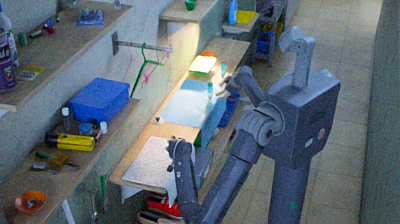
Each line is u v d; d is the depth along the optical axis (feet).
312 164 12.822
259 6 15.624
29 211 4.526
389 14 13.851
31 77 4.084
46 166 5.130
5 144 4.827
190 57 10.169
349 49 18.361
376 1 22.768
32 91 3.927
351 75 16.748
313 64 17.194
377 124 11.291
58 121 5.725
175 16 8.009
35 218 4.550
